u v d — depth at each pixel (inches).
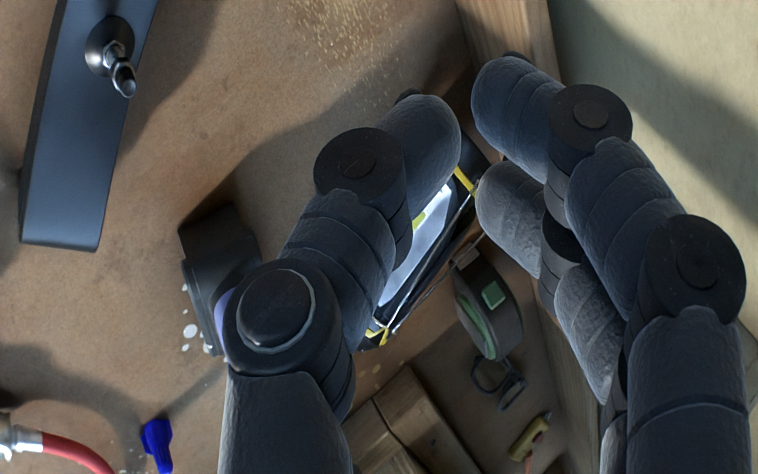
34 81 10.41
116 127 10.37
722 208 11.63
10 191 11.20
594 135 4.83
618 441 4.57
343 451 4.53
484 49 15.07
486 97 5.64
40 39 10.07
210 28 12.09
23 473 15.22
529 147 5.33
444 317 22.34
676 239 4.00
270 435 4.26
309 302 4.88
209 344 15.28
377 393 22.45
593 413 28.40
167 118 12.61
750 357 12.46
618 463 4.45
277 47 13.20
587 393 26.08
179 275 14.96
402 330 21.33
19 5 9.47
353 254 5.39
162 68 11.95
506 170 6.50
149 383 16.25
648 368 3.66
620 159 4.56
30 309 12.87
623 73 12.91
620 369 4.80
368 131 6.20
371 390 22.30
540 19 12.17
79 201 10.45
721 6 8.43
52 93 9.23
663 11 10.15
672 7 9.81
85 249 11.01
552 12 14.49
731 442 3.03
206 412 18.16
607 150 4.66
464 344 24.18
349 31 13.97
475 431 29.45
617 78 13.30
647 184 4.37
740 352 3.47
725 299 3.62
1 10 9.28
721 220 11.90
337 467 4.36
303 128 14.73
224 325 4.98
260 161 14.55
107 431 16.29
